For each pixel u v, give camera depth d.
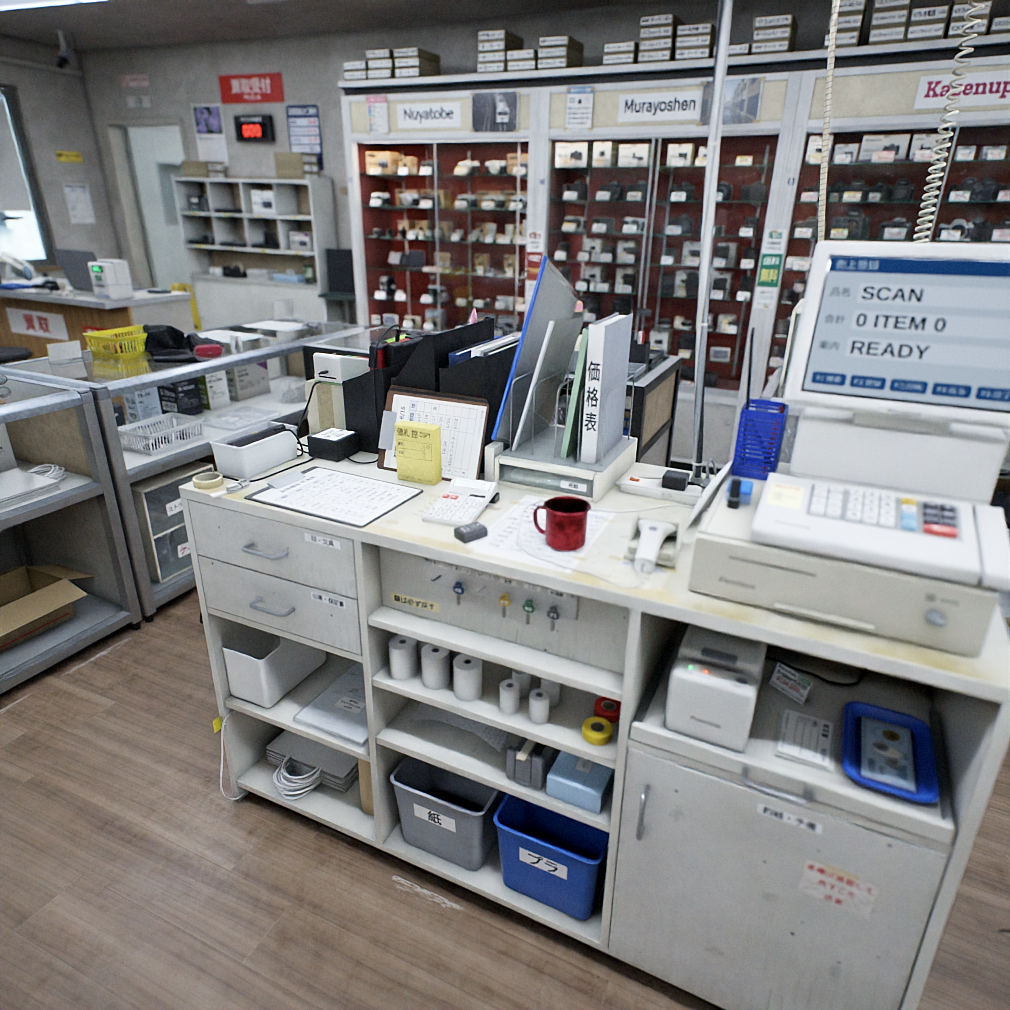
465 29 4.437
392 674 1.525
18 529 2.757
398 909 1.641
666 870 1.342
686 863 1.314
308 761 1.889
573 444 1.600
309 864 1.747
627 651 1.209
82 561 2.678
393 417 1.670
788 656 1.516
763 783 1.184
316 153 5.135
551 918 1.546
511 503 1.511
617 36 4.090
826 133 1.996
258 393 3.514
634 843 1.353
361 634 1.484
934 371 1.115
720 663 1.227
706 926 1.347
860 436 1.187
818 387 1.176
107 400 2.384
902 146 3.428
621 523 1.426
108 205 6.222
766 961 1.313
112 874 1.722
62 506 2.314
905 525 1.067
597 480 1.494
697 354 1.471
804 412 1.236
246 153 5.448
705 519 1.184
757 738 1.251
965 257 1.118
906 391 1.127
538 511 1.473
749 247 3.909
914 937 1.161
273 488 1.557
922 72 3.226
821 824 1.161
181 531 3.174
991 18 3.411
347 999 1.463
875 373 1.146
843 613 1.072
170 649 2.558
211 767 2.036
